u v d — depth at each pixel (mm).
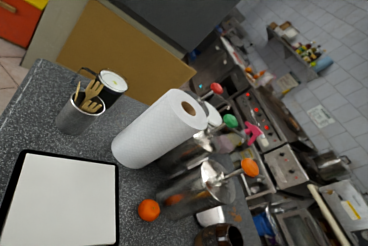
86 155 475
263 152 2027
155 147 467
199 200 447
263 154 2144
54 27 1320
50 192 341
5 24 1454
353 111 2158
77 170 393
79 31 1329
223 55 3041
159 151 481
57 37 1375
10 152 376
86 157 472
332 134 2216
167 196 500
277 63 3119
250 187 2367
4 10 1382
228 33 3468
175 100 435
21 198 311
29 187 326
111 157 518
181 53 1583
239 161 2588
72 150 459
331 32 2680
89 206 369
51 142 439
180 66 1591
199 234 523
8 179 338
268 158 1969
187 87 3429
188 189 460
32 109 454
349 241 1371
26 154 351
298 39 3012
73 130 465
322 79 2526
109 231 367
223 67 2930
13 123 410
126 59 1513
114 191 419
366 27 2389
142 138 462
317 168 1858
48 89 514
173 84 1729
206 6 1307
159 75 1646
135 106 711
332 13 2775
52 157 376
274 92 2709
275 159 1916
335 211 1448
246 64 2964
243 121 2367
